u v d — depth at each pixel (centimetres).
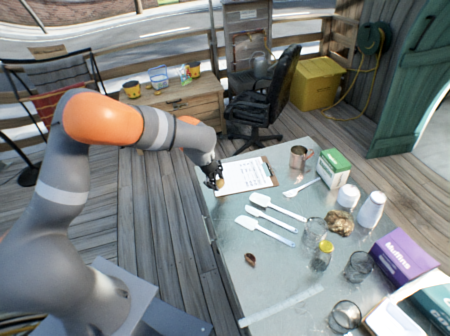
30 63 228.8
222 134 298.7
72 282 57.4
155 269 176.9
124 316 80.5
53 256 55.3
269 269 86.2
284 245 92.7
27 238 56.4
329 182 110.4
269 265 87.3
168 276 172.4
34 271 52.5
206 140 84.5
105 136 54.9
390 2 226.8
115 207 223.2
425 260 74.4
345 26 332.1
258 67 286.8
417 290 69.8
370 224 93.7
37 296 52.7
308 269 85.1
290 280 82.8
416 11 209.9
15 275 51.8
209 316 150.9
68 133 53.8
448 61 183.8
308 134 286.4
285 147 136.3
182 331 143.1
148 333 112.2
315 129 292.8
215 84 266.1
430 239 175.8
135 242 196.8
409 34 163.9
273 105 205.8
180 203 221.7
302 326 71.2
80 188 57.9
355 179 229.0
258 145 264.6
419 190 212.0
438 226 183.4
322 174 115.0
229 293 161.3
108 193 237.3
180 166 259.6
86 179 59.9
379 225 95.5
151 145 72.4
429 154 246.6
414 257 75.4
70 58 232.3
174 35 263.5
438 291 68.3
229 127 309.1
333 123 299.7
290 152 120.5
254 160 129.3
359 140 271.8
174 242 192.6
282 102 229.4
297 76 307.7
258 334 70.7
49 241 57.6
